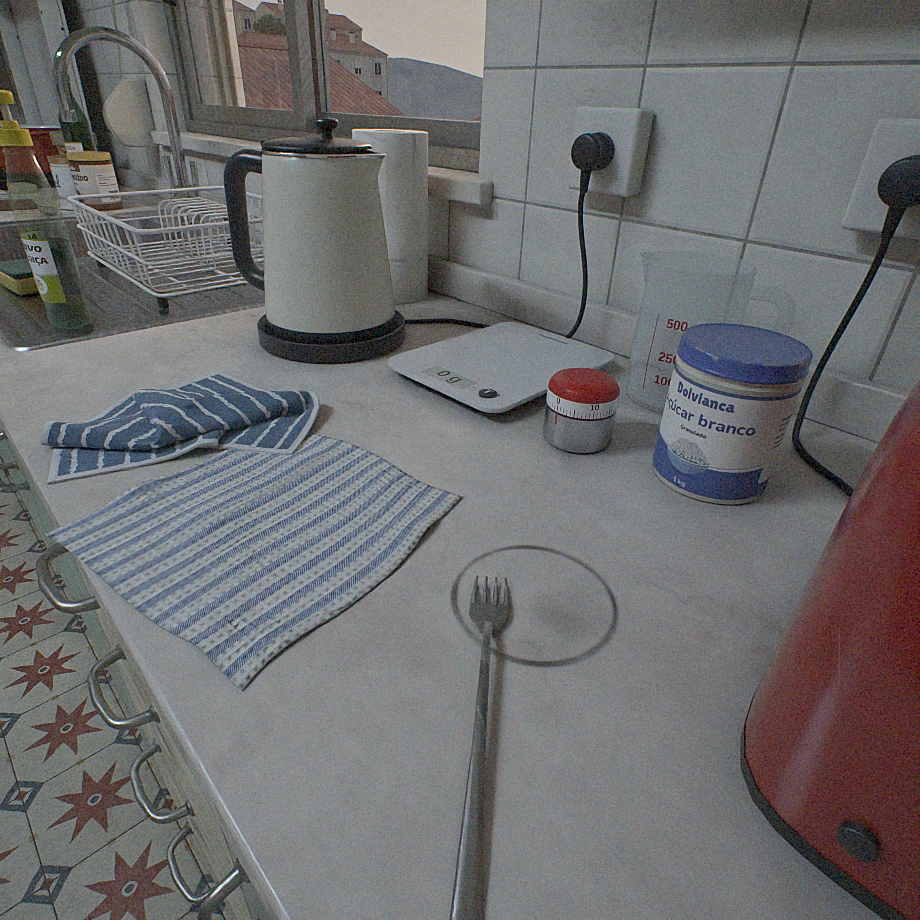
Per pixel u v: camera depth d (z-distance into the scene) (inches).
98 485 17.76
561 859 9.35
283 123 49.56
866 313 21.33
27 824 42.46
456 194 32.81
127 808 43.63
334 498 17.52
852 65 19.33
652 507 17.73
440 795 10.15
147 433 19.84
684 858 9.42
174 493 17.44
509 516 17.10
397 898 8.82
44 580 21.45
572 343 27.75
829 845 8.78
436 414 22.53
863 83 19.28
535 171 29.67
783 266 22.81
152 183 66.45
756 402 16.11
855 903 8.96
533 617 13.76
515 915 8.69
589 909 8.78
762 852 9.54
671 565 15.49
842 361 22.41
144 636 12.90
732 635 13.48
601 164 25.12
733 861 9.41
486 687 11.64
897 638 7.24
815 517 17.56
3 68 93.52
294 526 16.32
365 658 12.59
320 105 47.51
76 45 42.39
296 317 25.94
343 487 18.03
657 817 9.96
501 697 11.87
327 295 25.44
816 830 8.87
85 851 41.08
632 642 13.21
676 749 11.03
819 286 22.14
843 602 7.94
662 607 14.17
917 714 7.27
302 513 16.84
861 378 21.88
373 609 13.81
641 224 26.49
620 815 9.96
